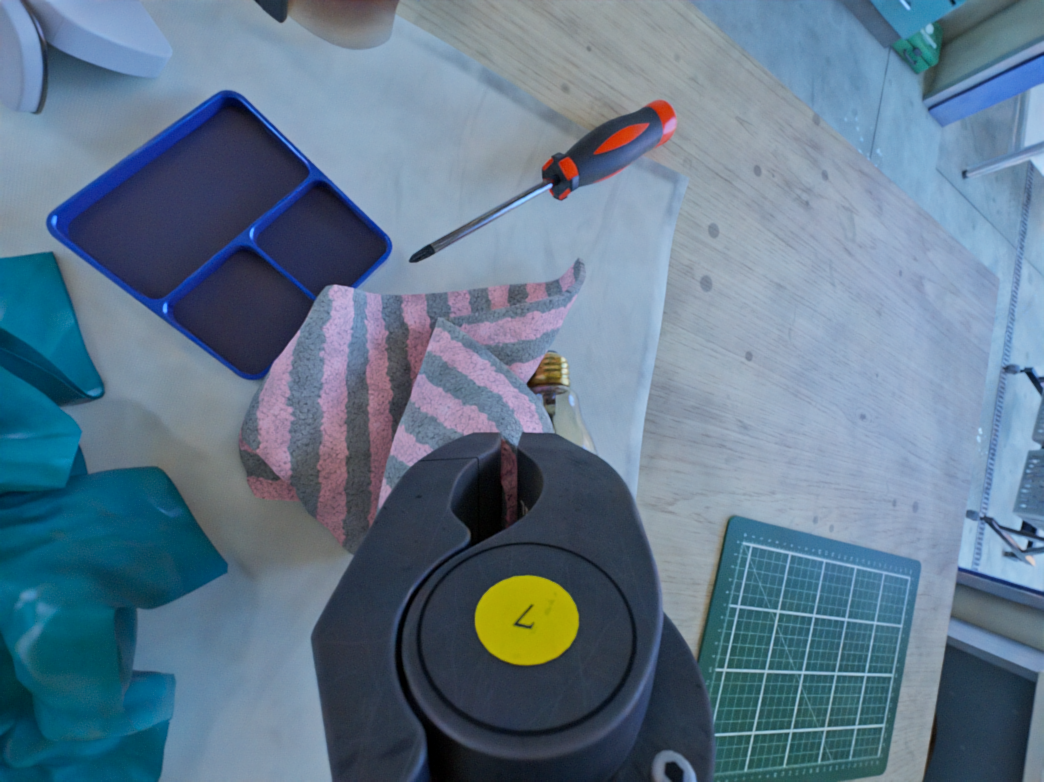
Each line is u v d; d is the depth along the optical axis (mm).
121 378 179
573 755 52
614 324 279
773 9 1649
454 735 53
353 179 216
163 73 184
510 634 67
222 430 193
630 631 68
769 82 341
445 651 64
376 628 68
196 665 190
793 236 354
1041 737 929
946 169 2193
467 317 226
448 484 110
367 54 217
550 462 126
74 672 115
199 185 185
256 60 198
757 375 336
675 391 303
